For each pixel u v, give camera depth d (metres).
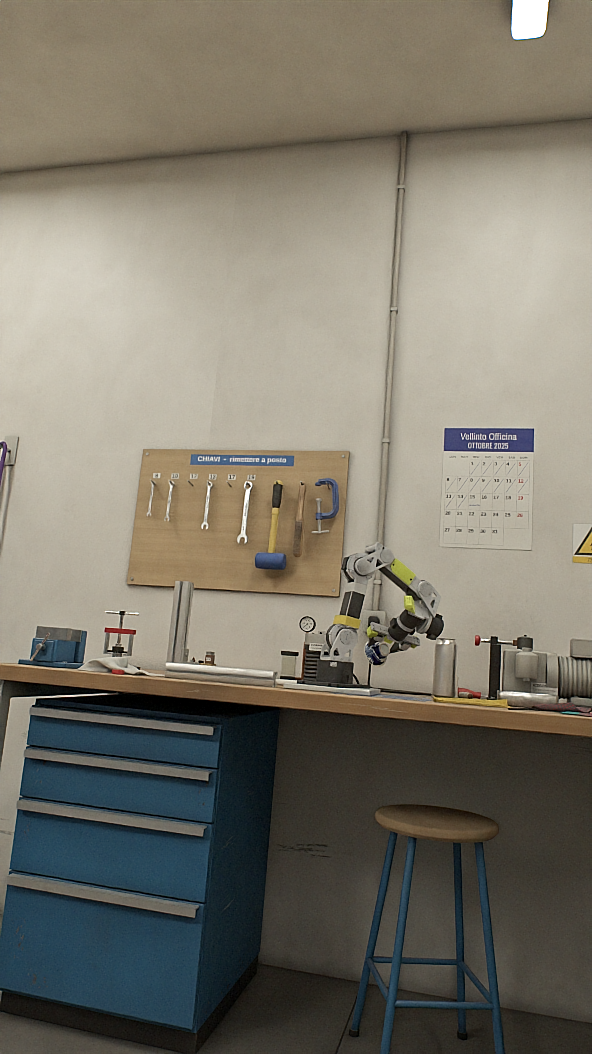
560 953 2.163
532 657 1.960
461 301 2.634
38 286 3.080
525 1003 2.158
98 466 2.844
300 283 2.797
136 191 3.060
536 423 2.487
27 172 3.217
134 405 2.860
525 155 2.688
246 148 2.969
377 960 1.952
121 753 1.924
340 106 2.702
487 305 2.609
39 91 2.742
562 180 2.636
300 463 2.641
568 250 2.580
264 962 2.349
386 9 2.281
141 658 2.649
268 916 2.374
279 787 2.447
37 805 1.922
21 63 2.613
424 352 2.629
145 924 1.823
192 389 2.815
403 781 2.360
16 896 1.914
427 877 2.288
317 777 2.425
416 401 2.600
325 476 2.609
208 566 2.645
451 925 2.245
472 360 2.582
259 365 2.769
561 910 2.185
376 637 2.090
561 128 2.676
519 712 1.612
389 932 2.282
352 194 2.821
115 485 2.811
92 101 2.774
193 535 2.682
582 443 2.439
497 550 2.434
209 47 2.482
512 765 2.295
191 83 2.648
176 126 2.874
